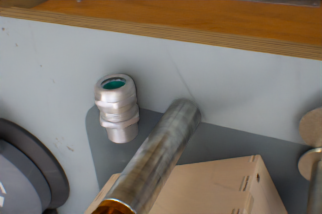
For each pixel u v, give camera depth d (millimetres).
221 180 188
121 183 140
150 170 147
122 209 129
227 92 179
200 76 180
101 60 202
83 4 559
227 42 169
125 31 187
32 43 218
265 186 188
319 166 169
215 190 183
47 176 285
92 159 263
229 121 189
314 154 170
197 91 186
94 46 198
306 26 444
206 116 193
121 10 526
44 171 282
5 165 266
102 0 574
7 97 264
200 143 206
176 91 192
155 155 153
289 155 184
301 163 178
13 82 250
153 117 211
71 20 205
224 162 202
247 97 175
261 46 164
